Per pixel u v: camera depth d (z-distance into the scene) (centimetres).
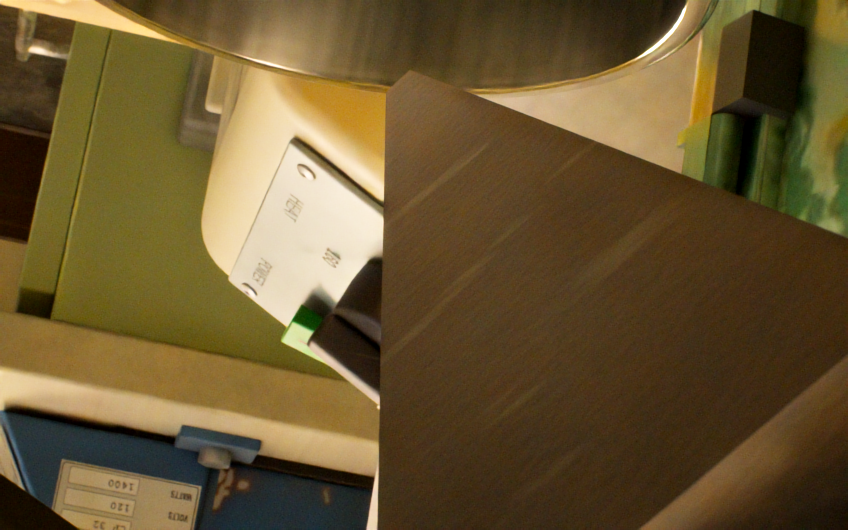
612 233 7.5
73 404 121.1
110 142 121.9
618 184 7.8
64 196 121.0
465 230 8.7
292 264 71.9
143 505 122.6
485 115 9.5
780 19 34.0
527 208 8.3
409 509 7.2
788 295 6.3
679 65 48.7
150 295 120.0
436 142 9.8
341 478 125.5
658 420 6.3
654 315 6.8
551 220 8.1
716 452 5.9
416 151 9.9
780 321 6.2
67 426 123.0
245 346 120.3
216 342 120.0
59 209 120.8
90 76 123.0
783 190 33.6
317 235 68.7
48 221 120.5
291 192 67.3
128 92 122.8
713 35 37.0
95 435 123.2
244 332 120.4
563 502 6.4
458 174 9.2
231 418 118.8
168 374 118.5
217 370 119.0
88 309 119.3
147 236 120.9
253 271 74.7
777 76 33.7
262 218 70.5
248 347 120.3
